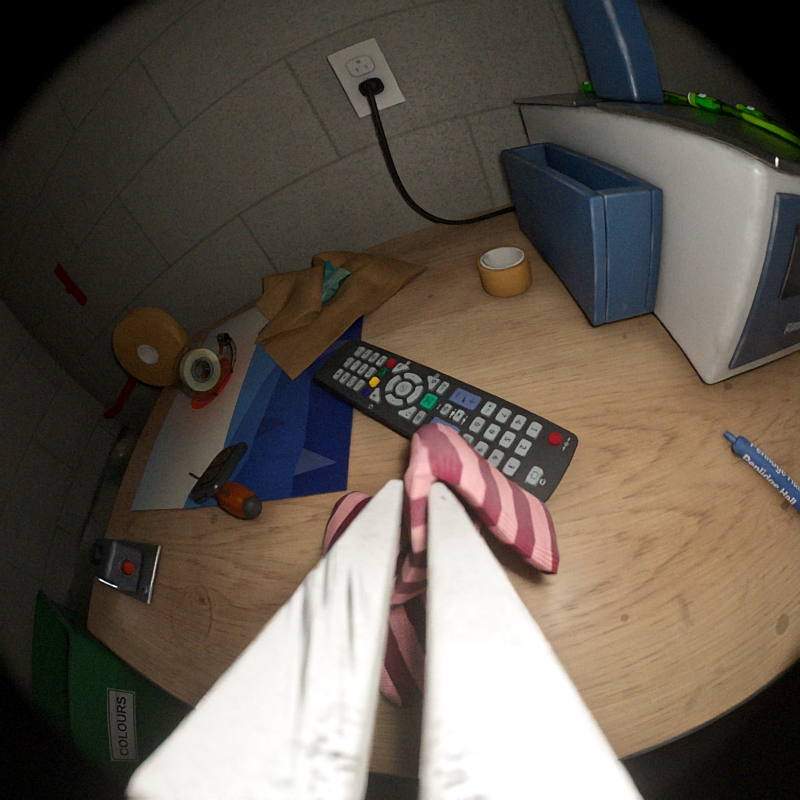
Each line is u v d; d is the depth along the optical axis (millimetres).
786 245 60
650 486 148
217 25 184
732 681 52
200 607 206
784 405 115
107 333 625
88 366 708
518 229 371
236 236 494
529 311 271
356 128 368
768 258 70
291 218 480
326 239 516
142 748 227
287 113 337
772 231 60
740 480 116
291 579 200
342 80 284
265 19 198
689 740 240
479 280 327
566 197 167
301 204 462
